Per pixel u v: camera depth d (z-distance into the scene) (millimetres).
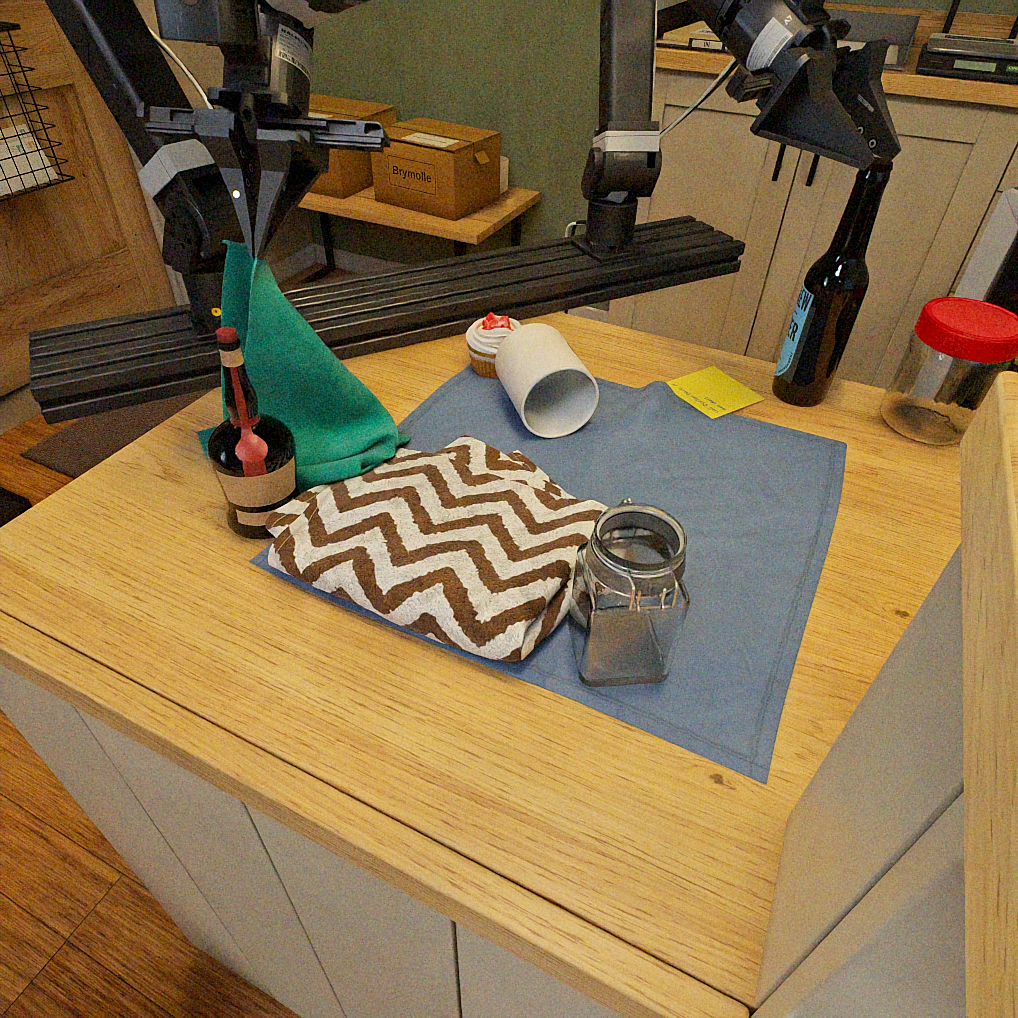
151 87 597
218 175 643
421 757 413
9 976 966
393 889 399
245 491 513
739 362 776
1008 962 106
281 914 583
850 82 520
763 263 1699
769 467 631
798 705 446
